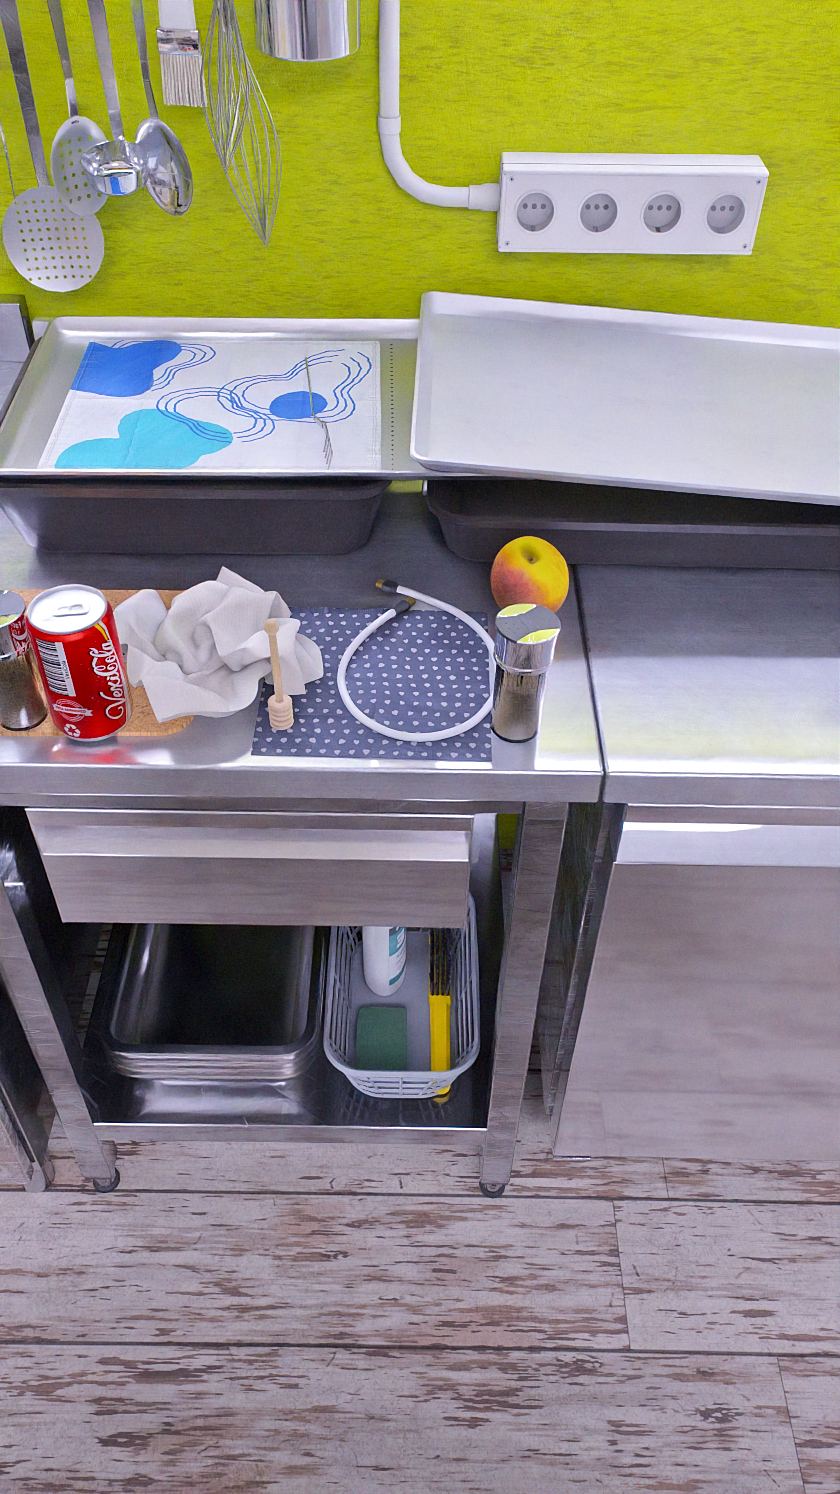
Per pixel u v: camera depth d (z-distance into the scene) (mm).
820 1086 1317
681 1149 1429
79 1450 1344
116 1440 1352
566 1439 1358
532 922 1124
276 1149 1605
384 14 1108
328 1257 1502
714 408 1171
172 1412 1373
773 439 1134
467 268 1297
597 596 1120
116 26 1138
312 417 1162
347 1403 1381
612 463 1077
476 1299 1467
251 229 1270
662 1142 1417
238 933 1568
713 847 1043
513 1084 1343
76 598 914
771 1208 1556
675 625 1089
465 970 1535
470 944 1626
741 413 1168
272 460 1102
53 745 964
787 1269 1499
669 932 1116
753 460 1101
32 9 1129
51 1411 1373
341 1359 1415
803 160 1216
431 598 1101
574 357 1228
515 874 1081
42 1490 1316
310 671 1010
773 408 1181
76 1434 1356
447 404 1133
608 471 1066
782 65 1155
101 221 1266
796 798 966
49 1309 1453
